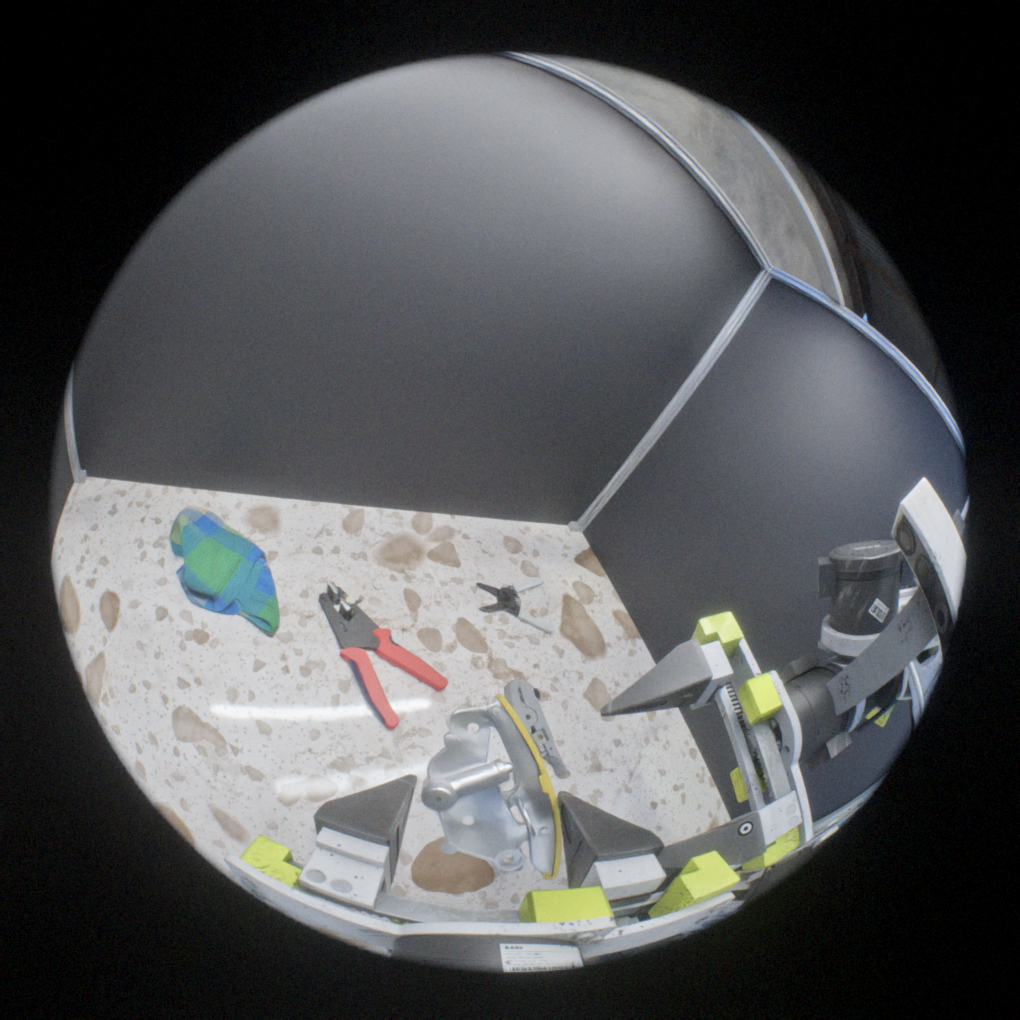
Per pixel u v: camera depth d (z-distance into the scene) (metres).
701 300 0.469
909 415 0.241
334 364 0.380
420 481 0.578
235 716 0.252
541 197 0.298
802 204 0.171
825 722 0.101
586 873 0.071
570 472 0.694
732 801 0.399
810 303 0.374
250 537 0.415
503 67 0.123
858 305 1.425
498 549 0.661
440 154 0.227
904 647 0.066
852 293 1.344
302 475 0.479
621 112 0.196
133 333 0.195
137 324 0.192
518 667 0.492
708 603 0.553
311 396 0.398
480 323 0.412
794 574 0.425
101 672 0.144
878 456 0.305
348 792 0.262
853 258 1.073
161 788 0.117
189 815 0.121
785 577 0.438
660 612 0.637
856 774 0.205
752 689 0.132
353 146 0.184
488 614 0.540
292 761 0.255
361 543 0.517
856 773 0.206
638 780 0.413
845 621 0.125
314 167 0.186
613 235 0.356
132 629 0.220
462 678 0.438
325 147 0.170
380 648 0.398
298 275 0.279
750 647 0.470
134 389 0.246
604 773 0.407
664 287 0.437
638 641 0.654
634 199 0.316
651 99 0.434
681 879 0.054
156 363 0.248
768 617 0.453
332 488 0.519
